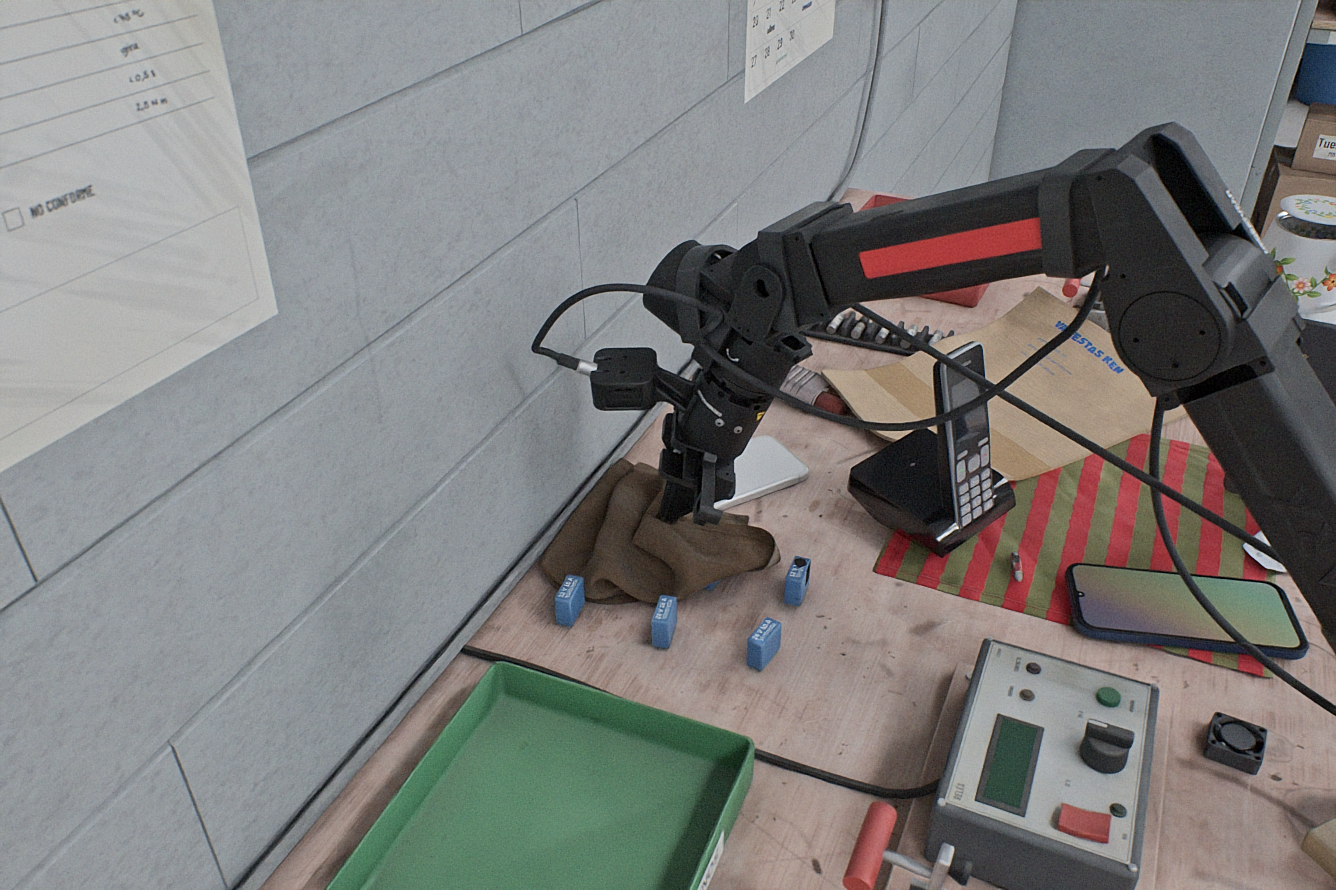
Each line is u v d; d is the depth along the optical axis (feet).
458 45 2.200
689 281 2.511
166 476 1.750
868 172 5.568
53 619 1.615
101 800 1.780
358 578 2.291
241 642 2.001
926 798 2.256
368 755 2.374
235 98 1.710
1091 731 2.097
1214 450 1.915
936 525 2.850
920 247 2.099
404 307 2.226
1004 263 2.001
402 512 2.383
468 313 2.447
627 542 2.878
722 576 2.790
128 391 1.637
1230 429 1.878
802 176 4.545
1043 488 3.182
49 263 1.473
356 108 1.966
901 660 2.628
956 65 7.085
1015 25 8.920
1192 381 1.826
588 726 2.455
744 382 2.545
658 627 2.618
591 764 2.368
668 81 3.140
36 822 1.672
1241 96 8.525
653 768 2.357
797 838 2.226
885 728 2.458
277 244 1.859
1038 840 1.985
